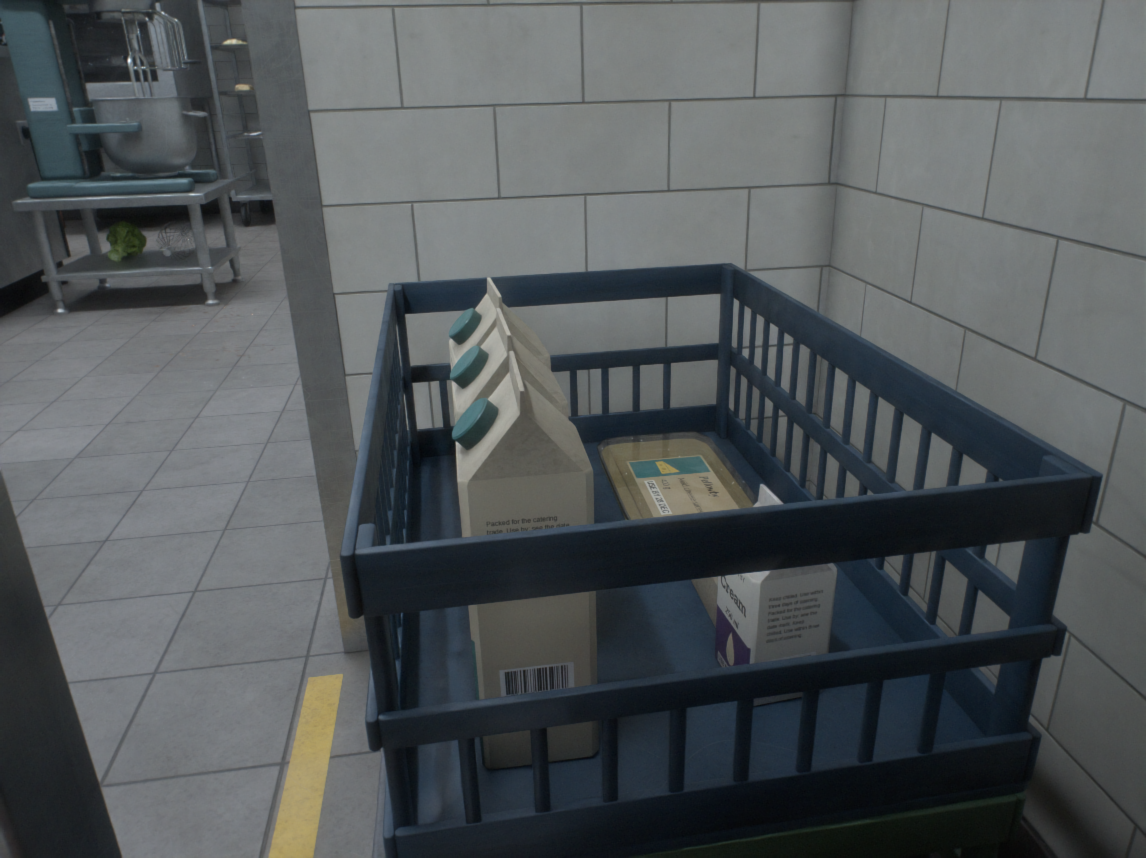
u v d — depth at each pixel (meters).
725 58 0.949
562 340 1.044
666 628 0.619
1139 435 0.592
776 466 0.806
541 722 0.403
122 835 0.885
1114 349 0.609
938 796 0.469
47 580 1.356
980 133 0.741
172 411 2.065
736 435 0.912
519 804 0.471
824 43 0.960
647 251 1.018
